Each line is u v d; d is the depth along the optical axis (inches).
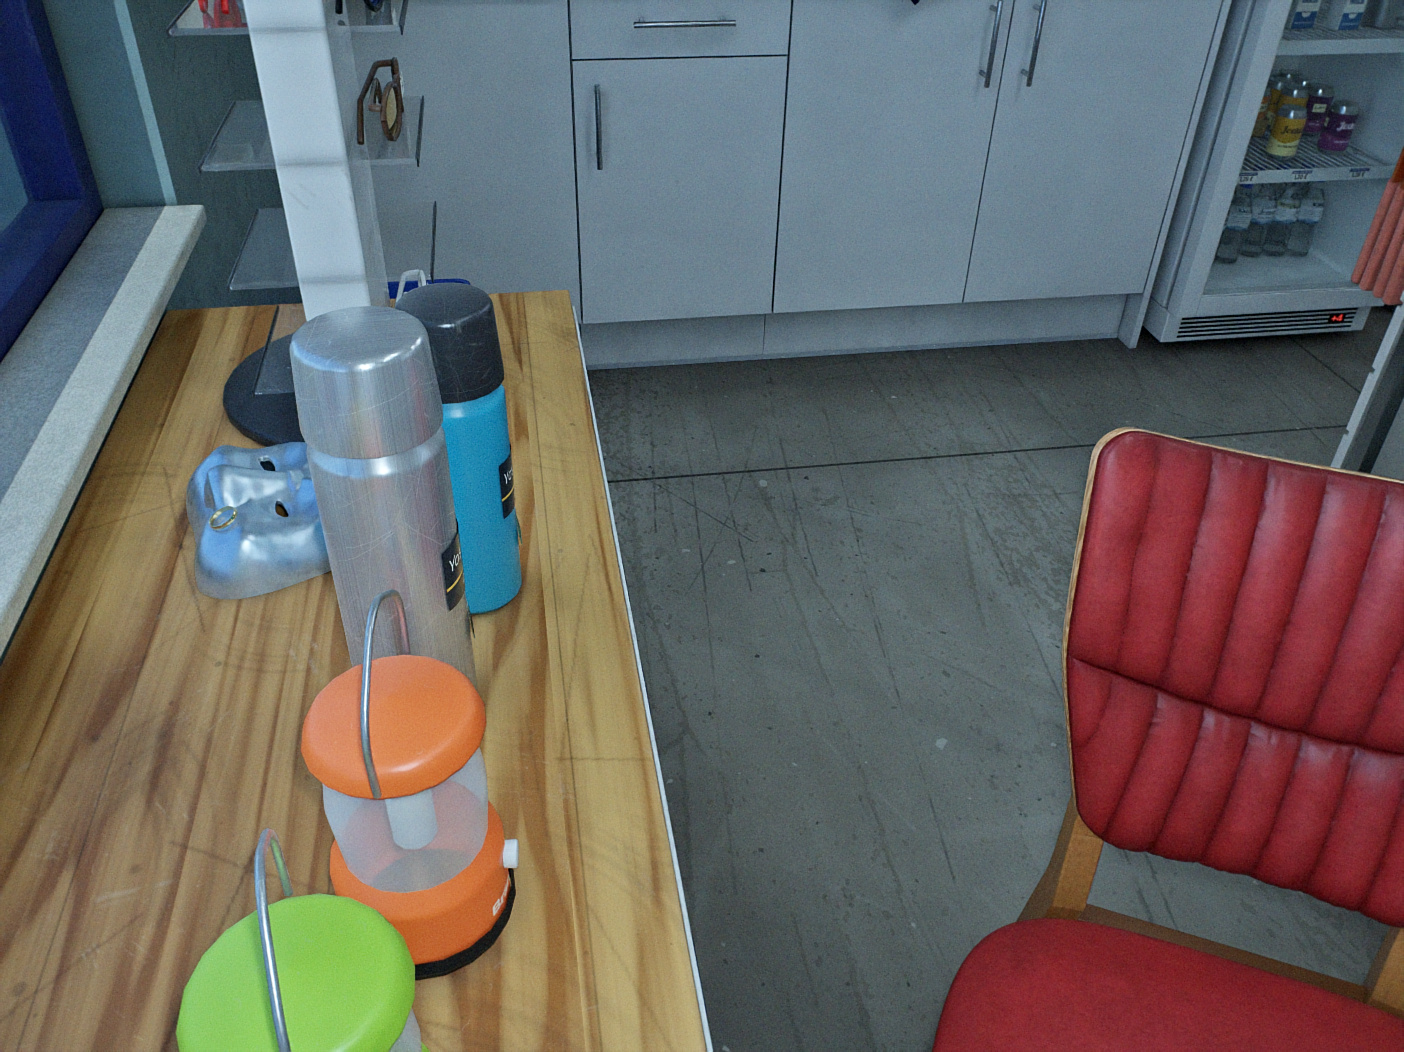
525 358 45.95
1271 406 104.31
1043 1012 35.41
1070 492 92.28
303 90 34.39
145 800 27.46
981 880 61.78
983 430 99.83
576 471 39.40
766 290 102.68
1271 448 98.40
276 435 39.95
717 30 88.88
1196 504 33.64
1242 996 36.13
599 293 100.16
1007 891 61.25
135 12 48.23
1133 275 108.16
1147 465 33.31
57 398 37.89
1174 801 37.42
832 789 66.71
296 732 29.34
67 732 29.17
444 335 27.86
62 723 29.42
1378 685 34.30
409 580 26.37
